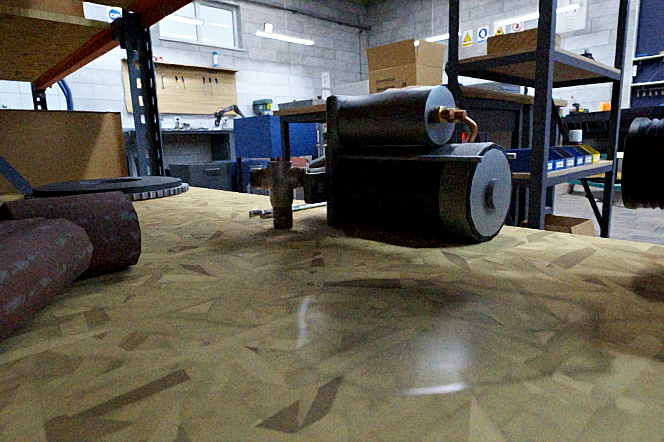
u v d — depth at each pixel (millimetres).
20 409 135
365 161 381
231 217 482
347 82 8849
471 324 186
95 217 256
